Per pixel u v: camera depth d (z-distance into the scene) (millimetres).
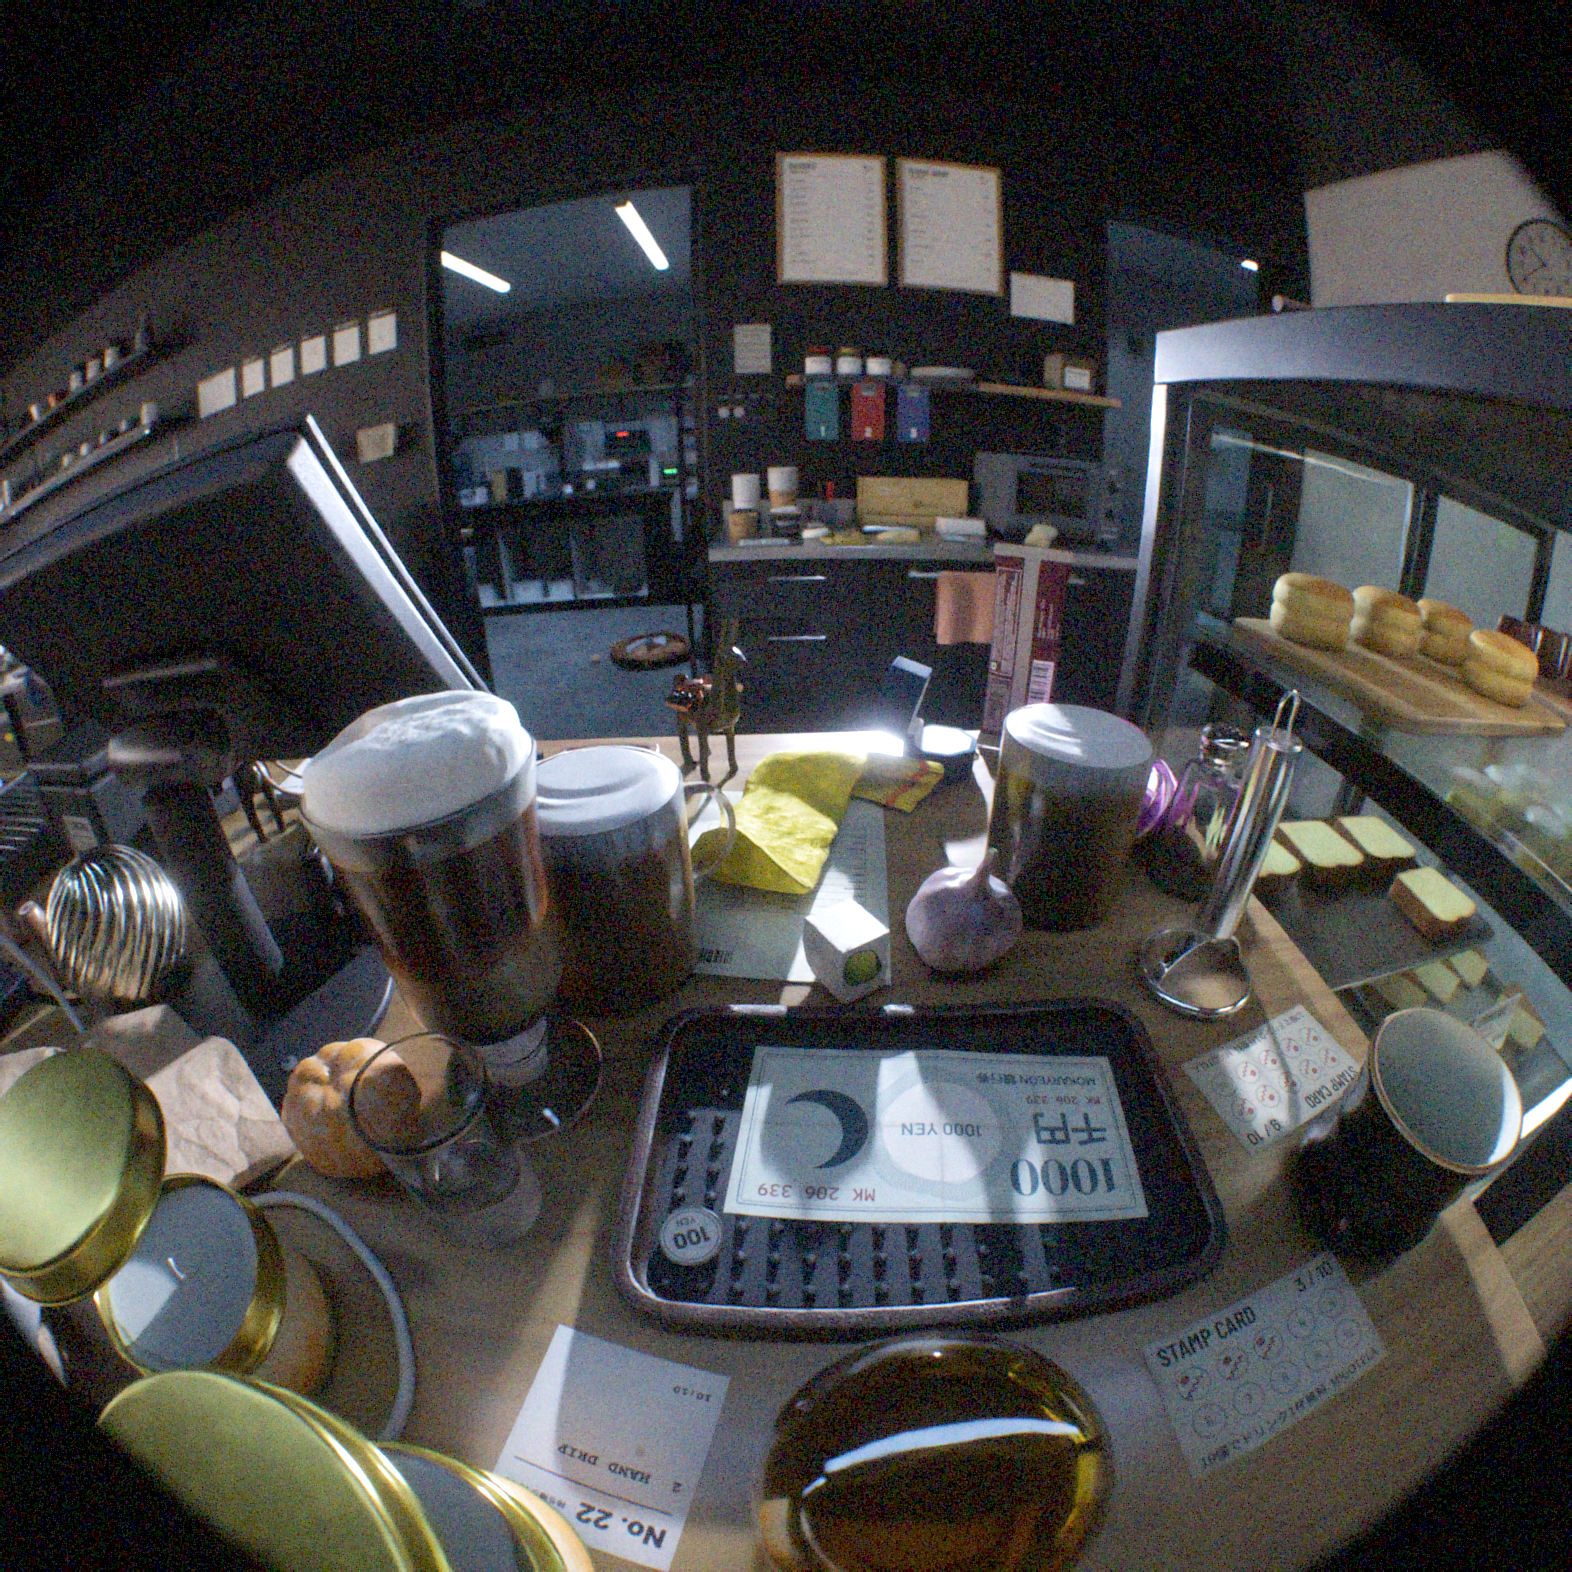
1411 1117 171
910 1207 192
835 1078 245
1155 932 315
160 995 249
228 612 187
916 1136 217
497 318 4161
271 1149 188
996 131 1364
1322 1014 254
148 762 192
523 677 3459
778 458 1883
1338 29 424
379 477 1823
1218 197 1393
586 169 1410
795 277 1610
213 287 1372
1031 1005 265
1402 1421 78
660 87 1281
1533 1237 237
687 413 4333
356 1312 146
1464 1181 108
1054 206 1484
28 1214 55
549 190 1432
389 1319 147
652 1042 272
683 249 3114
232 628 195
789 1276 176
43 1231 55
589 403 4556
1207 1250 156
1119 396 4560
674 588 4711
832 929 287
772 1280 175
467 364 4315
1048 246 1554
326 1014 260
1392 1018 167
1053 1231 183
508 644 4068
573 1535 89
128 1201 77
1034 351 1723
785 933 335
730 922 343
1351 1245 140
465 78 1015
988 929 287
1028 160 1409
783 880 335
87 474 1593
